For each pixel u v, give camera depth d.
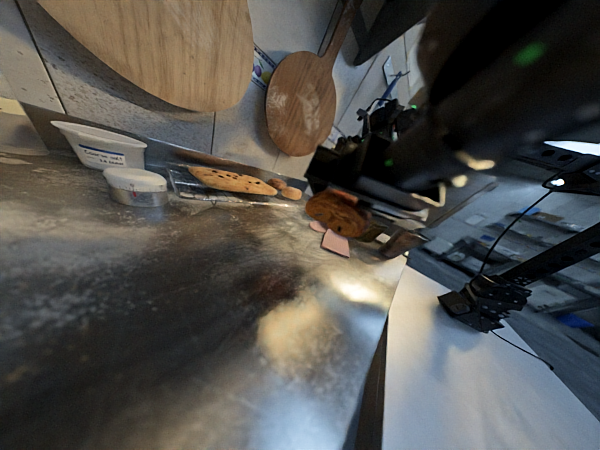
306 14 0.349
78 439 0.063
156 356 0.092
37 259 0.114
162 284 0.131
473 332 0.392
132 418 0.071
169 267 0.147
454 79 0.072
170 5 0.232
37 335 0.083
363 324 0.171
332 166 0.140
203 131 0.406
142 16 0.226
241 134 0.466
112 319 0.099
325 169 0.145
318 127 0.562
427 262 2.951
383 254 0.407
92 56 0.247
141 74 0.263
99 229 0.157
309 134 0.562
